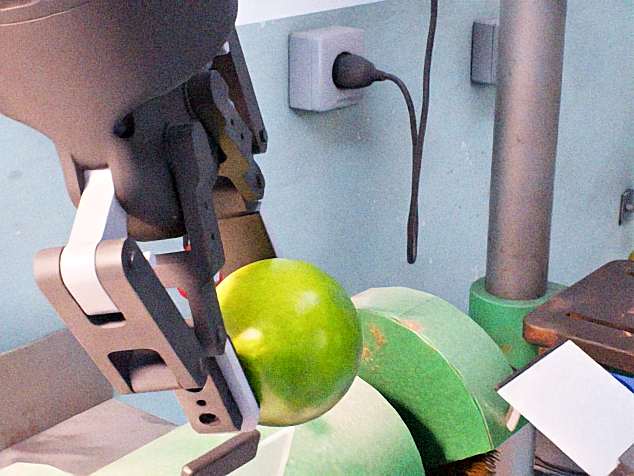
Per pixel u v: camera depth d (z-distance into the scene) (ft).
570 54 6.010
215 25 0.968
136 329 0.972
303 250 4.473
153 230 1.056
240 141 1.184
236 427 1.163
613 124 6.642
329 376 1.202
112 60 0.916
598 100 6.408
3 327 3.365
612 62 6.458
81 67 0.915
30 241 3.382
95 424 3.465
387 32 4.635
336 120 4.476
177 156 1.035
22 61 0.916
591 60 6.231
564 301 3.984
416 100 4.908
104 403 3.596
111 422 3.477
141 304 0.943
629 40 6.586
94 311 0.957
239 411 1.177
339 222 4.630
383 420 2.205
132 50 0.918
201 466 1.364
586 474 5.194
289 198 4.336
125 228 0.986
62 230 3.472
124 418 3.502
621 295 4.039
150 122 1.012
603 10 6.227
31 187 3.345
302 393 1.194
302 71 4.135
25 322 3.428
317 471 2.039
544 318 3.839
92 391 3.551
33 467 1.797
